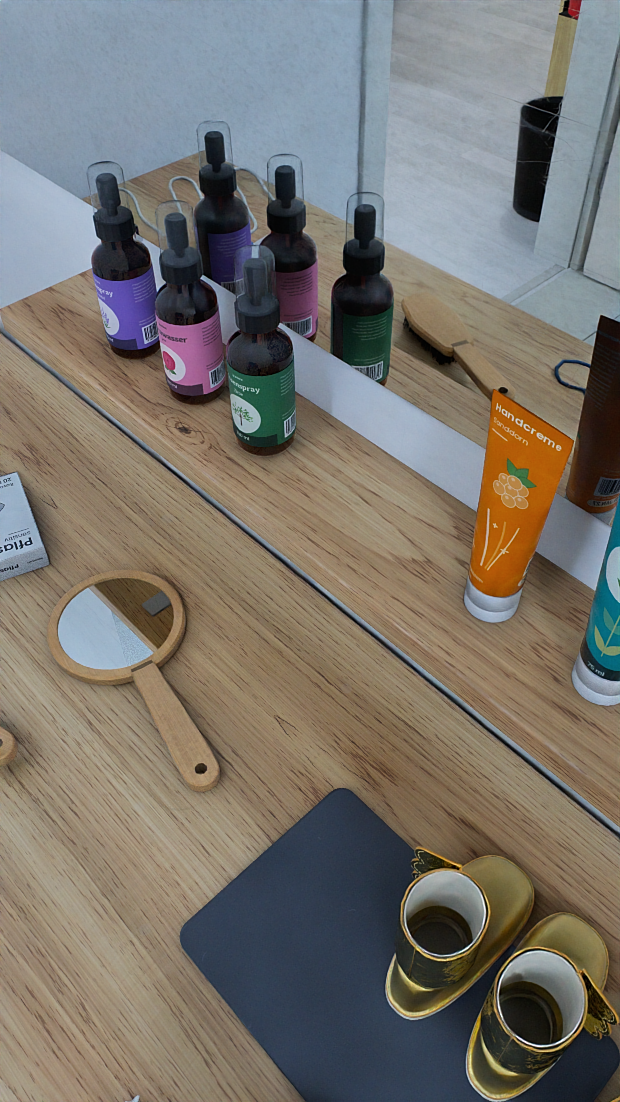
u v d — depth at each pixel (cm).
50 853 64.6
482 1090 53.3
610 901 61.9
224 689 73.9
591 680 48.5
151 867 63.8
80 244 83.5
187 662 75.8
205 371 65.2
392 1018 56.7
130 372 70.6
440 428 58.2
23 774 68.8
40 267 93.4
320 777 68.4
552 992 52.5
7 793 67.8
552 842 64.8
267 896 61.9
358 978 58.3
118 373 70.5
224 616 79.0
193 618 78.9
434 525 59.0
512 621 53.6
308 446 64.4
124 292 66.6
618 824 46.8
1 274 102.9
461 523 59.1
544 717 49.1
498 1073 51.2
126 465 92.5
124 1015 57.3
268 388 58.8
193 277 60.4
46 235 88.1
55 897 62.4
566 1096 53.7
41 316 76.0
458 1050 55.4
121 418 68.8
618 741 48.1
